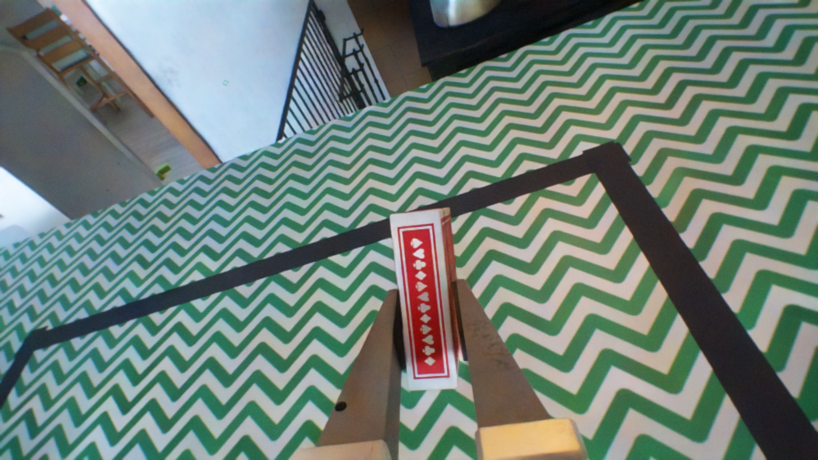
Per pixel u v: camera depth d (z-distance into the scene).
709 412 0.304
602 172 0.476
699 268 0.371
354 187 0.618
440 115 0.659
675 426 0.306
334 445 0.118
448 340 0.163
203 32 1.820
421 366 0.165
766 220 0.378
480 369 0.137
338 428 0.126
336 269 0.525
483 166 0.551
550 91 0.602
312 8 1.711
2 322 0.719
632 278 0.387
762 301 0.338
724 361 0.321
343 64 1.321
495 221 0.485
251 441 0.416
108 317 0.624
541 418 0.117
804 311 0.324
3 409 0.575
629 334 0.357
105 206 1.214
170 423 0.463
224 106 2.057
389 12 1.784
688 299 0.358
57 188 1.082
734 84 0.492
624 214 0.432
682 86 0.518
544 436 0.109
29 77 1.159
